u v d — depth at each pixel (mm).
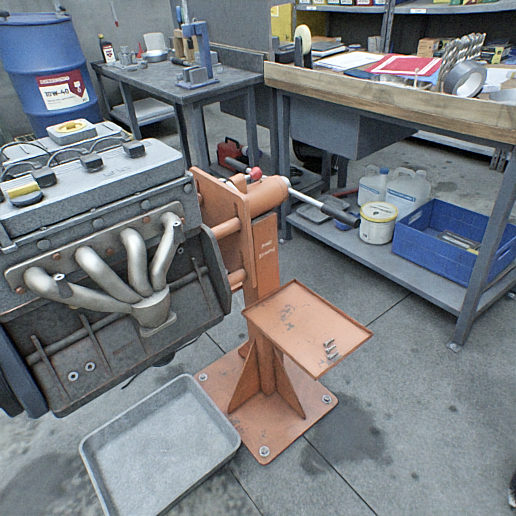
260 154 2556
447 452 1366
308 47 1743
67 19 3096
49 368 849
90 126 988
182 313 1002
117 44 3951
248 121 2021
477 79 1345
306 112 1880
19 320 802
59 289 704
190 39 1740
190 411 1547
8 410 844
